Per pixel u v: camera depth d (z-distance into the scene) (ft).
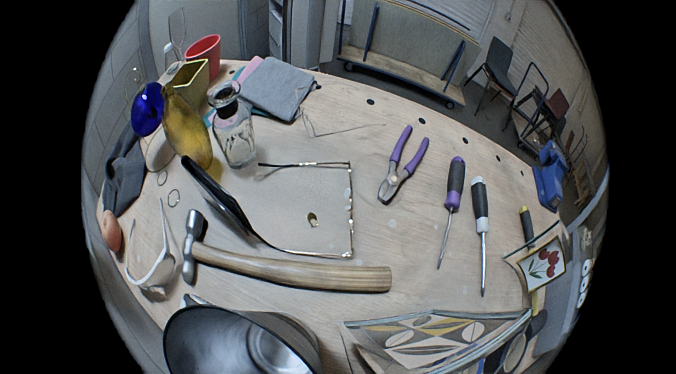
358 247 1.002
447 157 1.360
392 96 1.561
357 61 5.908
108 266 0.384
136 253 0.695
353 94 1.499
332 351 0.752
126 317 0.252
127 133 0.919
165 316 0.606
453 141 1.449
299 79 1.426
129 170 0.823
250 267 0.811
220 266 0.843
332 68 6.408
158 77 2.196
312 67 4.873
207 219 0.933
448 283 0.960
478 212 1.122
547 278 0.695
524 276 0.921
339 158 1.220
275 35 4.570
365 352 0.415
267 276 0.815
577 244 0.948
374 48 6.177
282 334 0.289
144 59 1.570
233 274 0.841
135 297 0.554
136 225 0.775
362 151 1.266
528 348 0.670
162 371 0.205
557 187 1.205
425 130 1.443
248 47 4.956
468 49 4.760
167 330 0.190
